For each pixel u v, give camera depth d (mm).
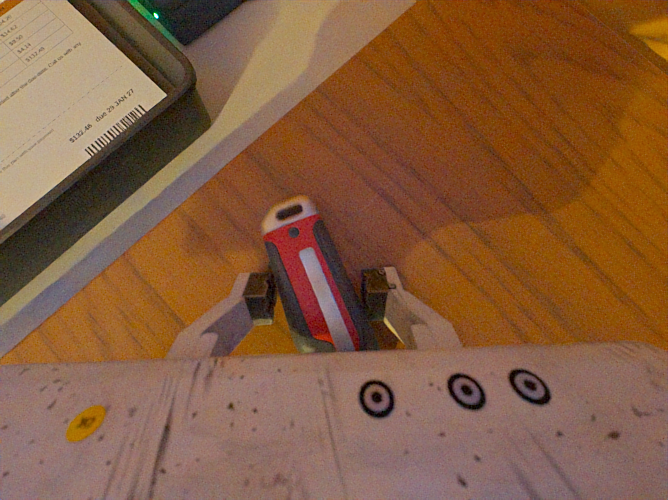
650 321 128
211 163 194
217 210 128
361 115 138
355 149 135
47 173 182
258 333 120
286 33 212
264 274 108
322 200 131
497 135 139
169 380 62
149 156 170
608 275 130
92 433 53
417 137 137
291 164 133
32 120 188
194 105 166
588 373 59
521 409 54
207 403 57
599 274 130
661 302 129
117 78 195
